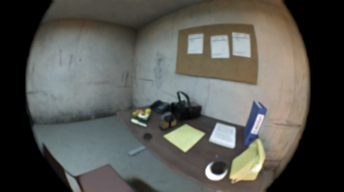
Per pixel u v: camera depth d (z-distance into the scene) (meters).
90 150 0.753
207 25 0.911
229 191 0.112
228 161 0.315
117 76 1.989
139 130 0.639
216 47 0.885
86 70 1.369
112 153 0.897
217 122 0.822
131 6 1.078
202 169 0.305
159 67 1.580
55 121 0.686
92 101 1.557
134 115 0.831
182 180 0.640
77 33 0.966
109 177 0.291
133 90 2.302
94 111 1.602
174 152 0.449
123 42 1.918
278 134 0.312
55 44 0.566
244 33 0.620
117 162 0.771
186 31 1.129
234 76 0.780
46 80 0.518
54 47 0.566
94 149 0.814
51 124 0.544
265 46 0.481
